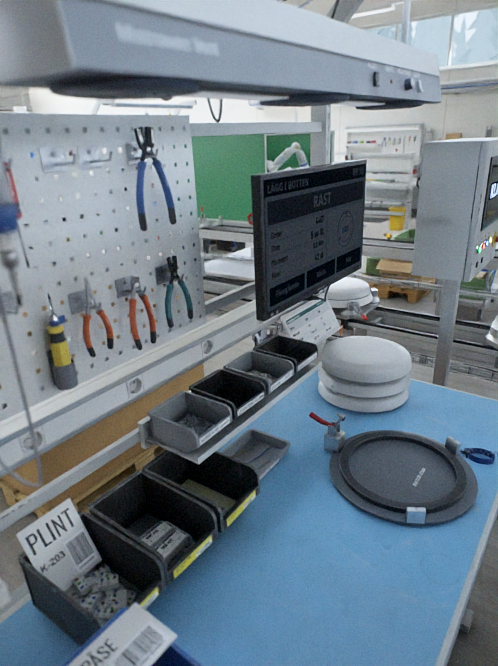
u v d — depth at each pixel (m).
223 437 1.167
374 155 8.677
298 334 1.601
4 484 2.525
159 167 0.984
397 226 9.201
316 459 1.339
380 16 9.987
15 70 0.447
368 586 0.959
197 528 1.045
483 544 1.047
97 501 1.031
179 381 2.891
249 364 1.452
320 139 1.608
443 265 1.654
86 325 0.916
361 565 1.006
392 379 1.495
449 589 0.945
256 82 0.597
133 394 1.109
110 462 2.564
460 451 1.330
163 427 1.129
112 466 2.581
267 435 1.406
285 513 1.153
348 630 0.876
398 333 2.313
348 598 0.936
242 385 1.308
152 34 0.466
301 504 1.179
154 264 1.087
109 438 2.524
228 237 4.943
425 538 1.066
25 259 0.789
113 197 0.962
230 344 1.381
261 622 0.897
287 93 0.748
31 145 0.808
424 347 2.258
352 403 1.536
